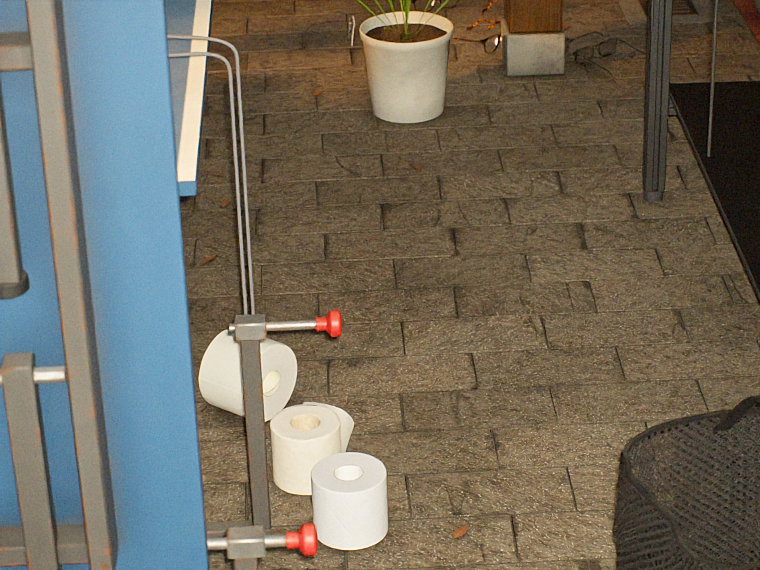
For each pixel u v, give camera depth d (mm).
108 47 1759
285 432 2895
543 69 4401
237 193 2530
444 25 4216
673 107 3715
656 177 3786
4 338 1885
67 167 1744
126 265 1857
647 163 3762
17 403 1853
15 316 1875
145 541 1997
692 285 3489
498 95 4313
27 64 1720
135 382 1913
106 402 1922
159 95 1782
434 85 4159
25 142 1796
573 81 4378
